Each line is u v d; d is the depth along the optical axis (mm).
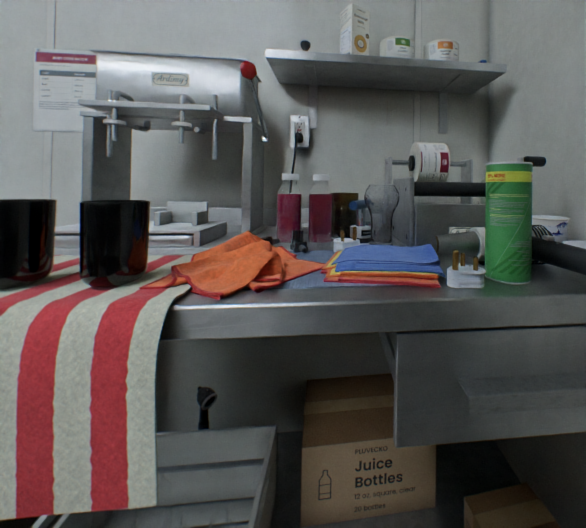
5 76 977
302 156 1082
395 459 765
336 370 1089
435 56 979
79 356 307
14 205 372
